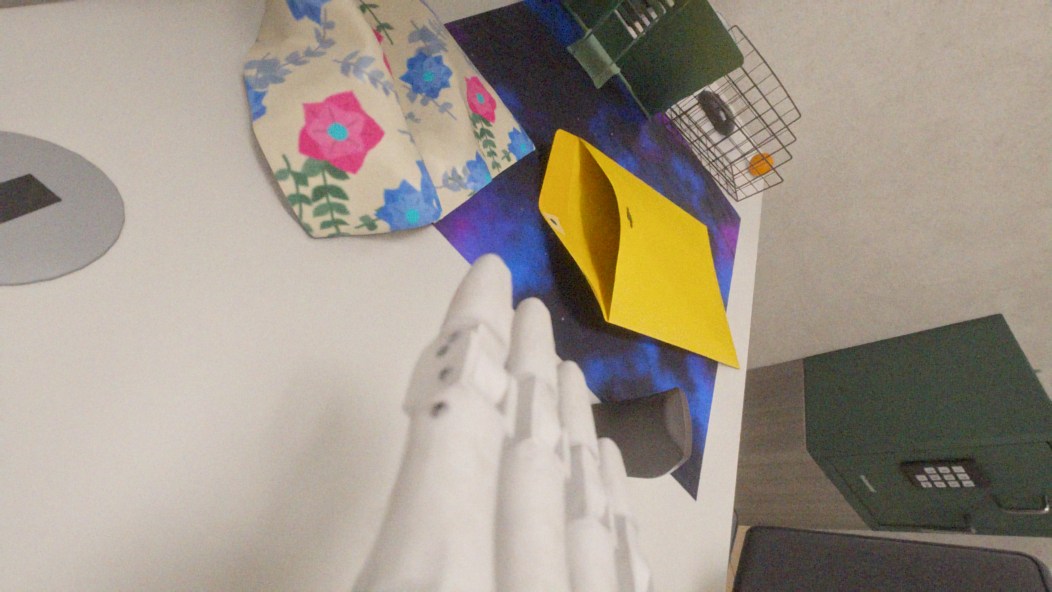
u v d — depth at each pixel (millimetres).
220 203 236
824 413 1309
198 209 228
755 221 857
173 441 189
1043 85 882
